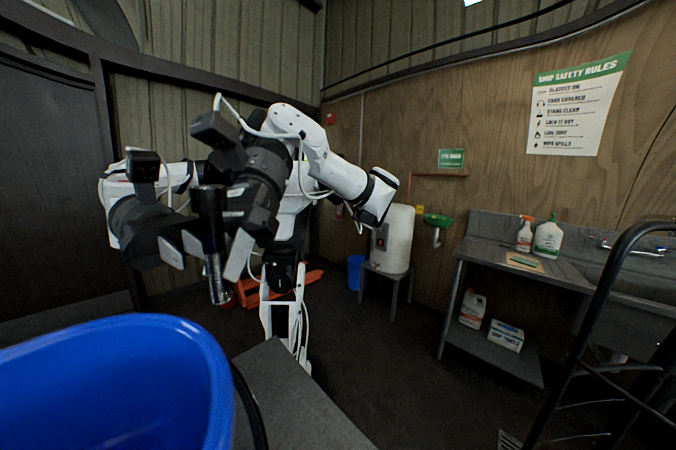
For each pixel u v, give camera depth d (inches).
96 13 48.04
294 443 11.02
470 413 40.59
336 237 120.55
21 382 5.21
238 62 83.67
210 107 78.82
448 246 73.90
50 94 44.22
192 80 65.77
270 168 10.70
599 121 39.66
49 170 45.78
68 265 50.83
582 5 42.86
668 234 30.29
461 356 57.61
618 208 39.30
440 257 76.67
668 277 35.37
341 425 12.31
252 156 10.51
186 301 76.49
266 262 27.16
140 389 7.09
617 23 36.62
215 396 4.74
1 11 38.51
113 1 49.68
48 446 5.73
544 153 49.14
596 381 44.69
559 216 48.41
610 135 38.77
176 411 7.72
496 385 46.90
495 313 63.81
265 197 9.96
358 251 108.79
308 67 111.73
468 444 34.40
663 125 34.58
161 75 62.48
